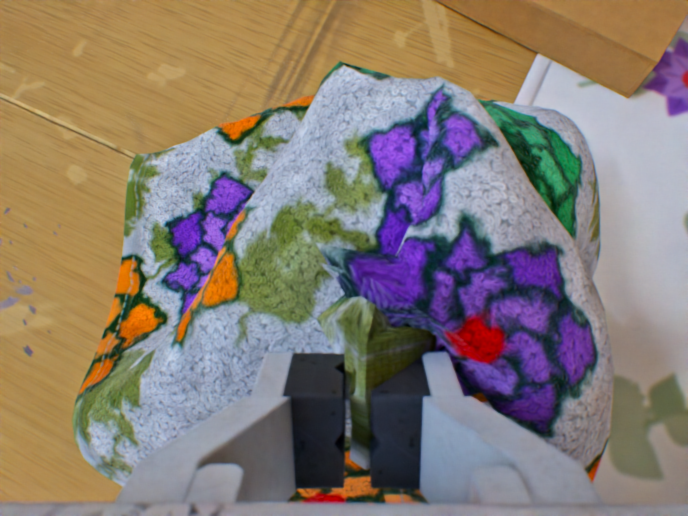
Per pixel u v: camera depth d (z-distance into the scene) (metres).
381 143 0.111
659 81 0.203
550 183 0.131
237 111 0.208
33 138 0.207
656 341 0.173
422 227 0.094
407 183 0.109
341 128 0.116
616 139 0.196
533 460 0.065
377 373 0.085
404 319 0.094
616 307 0.177
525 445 0.068
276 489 0.082
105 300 0.186
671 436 0.164
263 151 0.185
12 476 0.169
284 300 0.117
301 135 0.127
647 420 0.166
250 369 0.122
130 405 0.137
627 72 0.191
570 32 0.191
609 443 0.164
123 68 0.216
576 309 0.098
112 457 0.144
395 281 0.089
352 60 0.213
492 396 0.095
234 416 0.076
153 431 0.136
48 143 0.206
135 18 0.223
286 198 0.122
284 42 0.217
